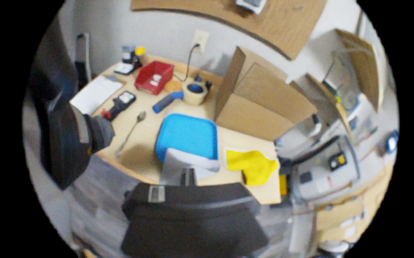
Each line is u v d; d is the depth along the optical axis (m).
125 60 0.389
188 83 0.415
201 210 0.054
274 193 0.288
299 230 0.649
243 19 0.294
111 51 0.438
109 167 0.743
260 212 0.954
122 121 0.274
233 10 0.271
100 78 0.328
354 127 0.287
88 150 0.058
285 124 0.343
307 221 0.646
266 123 0.353
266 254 0.513
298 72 0.413
